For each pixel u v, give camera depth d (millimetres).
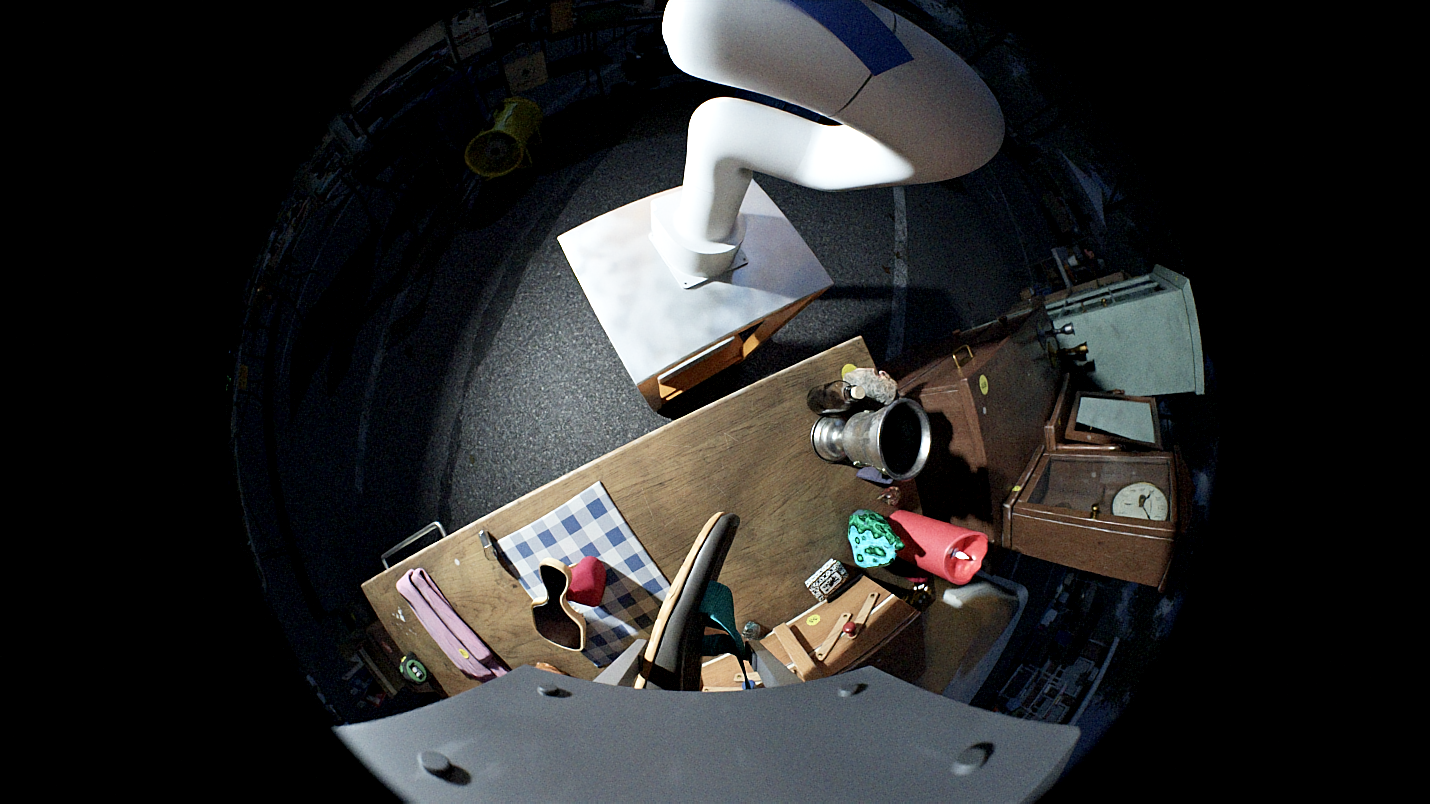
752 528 378
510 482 961
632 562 344
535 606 269
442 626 244
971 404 372
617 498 345
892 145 79
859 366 420
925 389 505
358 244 617
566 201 1021
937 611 481
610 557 339
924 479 576
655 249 419
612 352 1063
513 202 958
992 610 372
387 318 787
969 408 379
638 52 922
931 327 1409
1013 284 1813
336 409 654
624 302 408
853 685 53
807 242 1253
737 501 375
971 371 378
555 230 1013
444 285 886
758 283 451
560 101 974
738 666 328
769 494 384
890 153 92
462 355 921
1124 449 198
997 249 1794
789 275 463
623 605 335
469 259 916
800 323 1222
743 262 442
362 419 739
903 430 301
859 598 360
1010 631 394
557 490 330
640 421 1078
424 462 859
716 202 277
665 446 360
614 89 1057
